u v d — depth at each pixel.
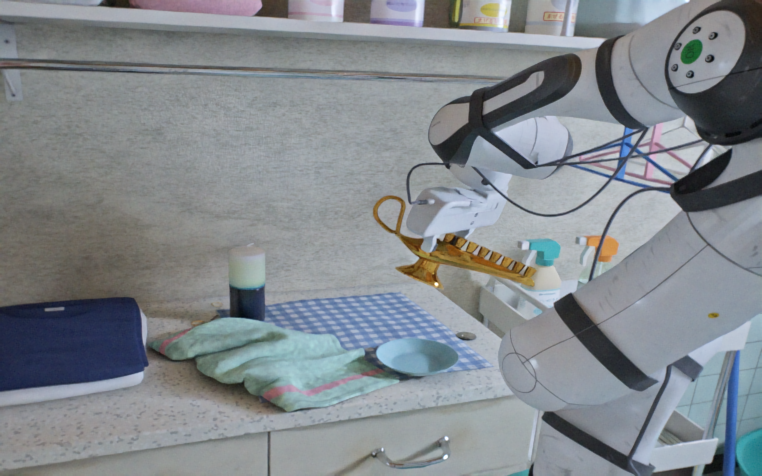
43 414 0.804
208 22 0.805
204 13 0.802
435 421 0.933
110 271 1.138
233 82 1.098
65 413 0.809
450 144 0.812
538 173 0.858
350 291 1.275
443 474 0.973
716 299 0.517
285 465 0.872
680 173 1.253
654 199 1.491
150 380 0.898
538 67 0.696
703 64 0.459
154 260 1.157
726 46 0.446
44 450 0.740
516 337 0.603
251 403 0.851
